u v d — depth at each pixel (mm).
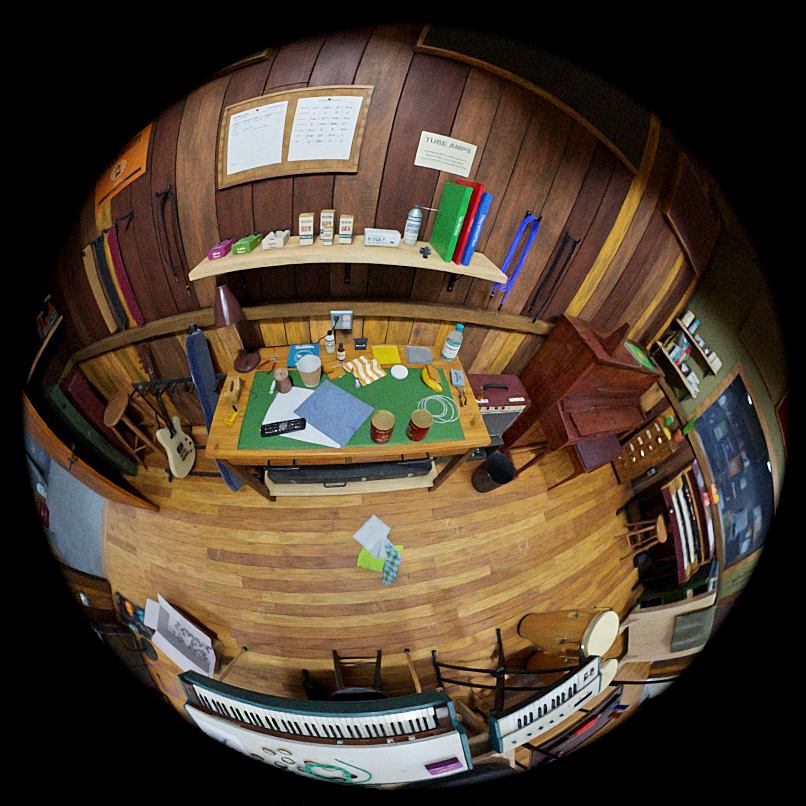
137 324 623
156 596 607
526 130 379
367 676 794
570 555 1468
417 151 504
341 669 799
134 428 927
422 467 1505
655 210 483
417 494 1643
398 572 1297
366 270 912
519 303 1162
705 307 840
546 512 1694
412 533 1471
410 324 1201
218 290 601
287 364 1016
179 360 996
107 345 592
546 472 1931
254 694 258
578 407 1304
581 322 1176
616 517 1722
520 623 1099
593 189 546
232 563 1061
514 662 895
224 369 1166
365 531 1422
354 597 1147
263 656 710
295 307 939
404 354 1204
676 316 1250
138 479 1074
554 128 328
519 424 1655
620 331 935
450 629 1084
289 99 203
